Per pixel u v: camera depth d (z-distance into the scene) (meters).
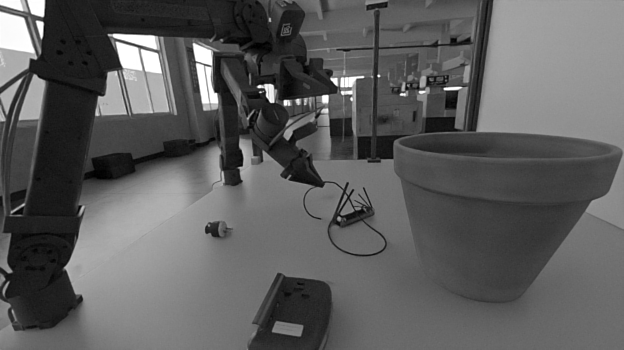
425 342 0.298
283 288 0.351
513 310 0.335
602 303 0.339
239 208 0.724
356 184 0.878
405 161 0.341
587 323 0.311
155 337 0.324
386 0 0.992
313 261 0.463
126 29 0.348
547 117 0.703
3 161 0.309
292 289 0.344
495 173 0.259
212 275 0.439
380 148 3.690
